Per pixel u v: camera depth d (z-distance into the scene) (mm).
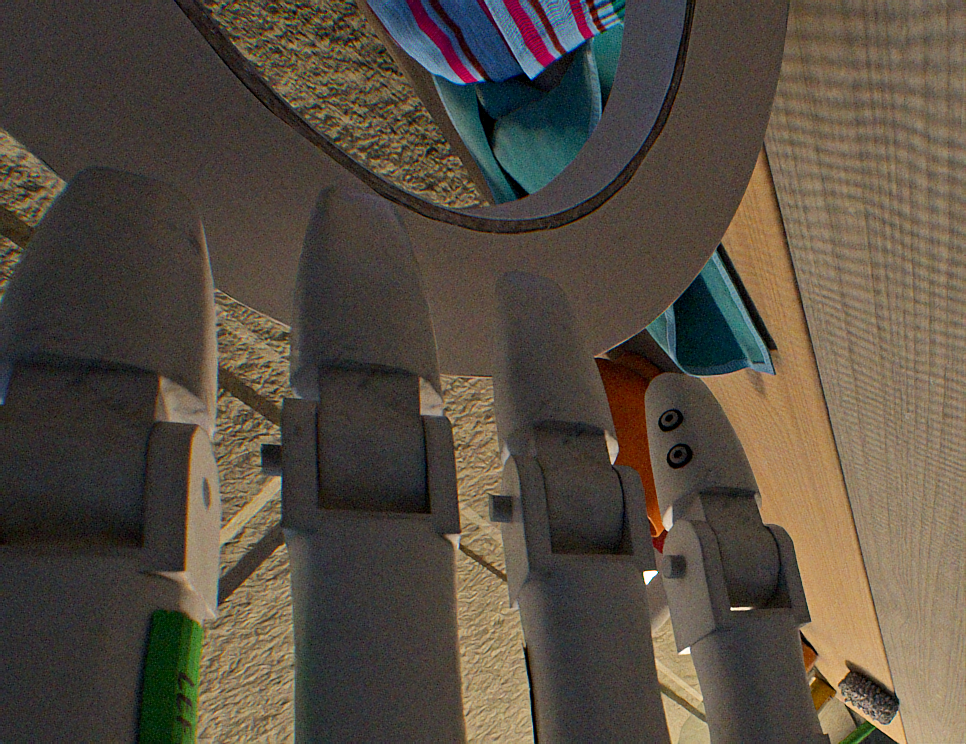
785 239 193
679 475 78
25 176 234
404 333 64
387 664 51
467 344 106
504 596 512
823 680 910
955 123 127
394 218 73
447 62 206
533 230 104
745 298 232
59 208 55
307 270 64
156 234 57
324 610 51
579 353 75
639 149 110
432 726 51
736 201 129
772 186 179
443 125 286
